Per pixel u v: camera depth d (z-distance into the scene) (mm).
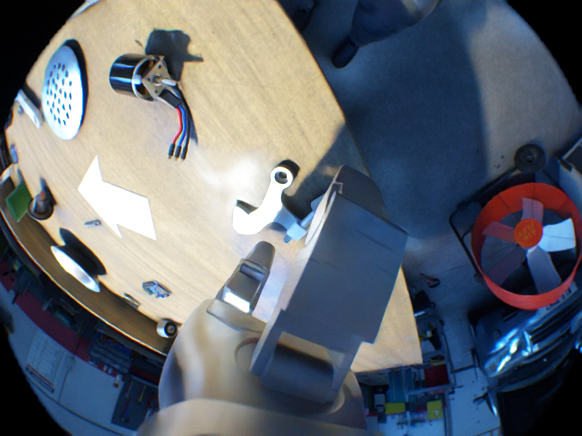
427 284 1611
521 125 633
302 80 103
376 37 261
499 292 690
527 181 821
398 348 400
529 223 615
